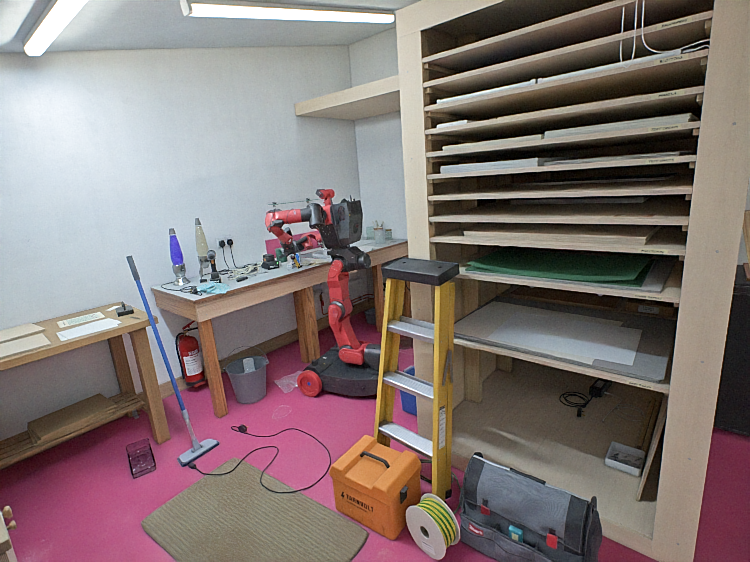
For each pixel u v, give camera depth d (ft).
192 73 10.106
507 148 5.405
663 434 7.189
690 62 4.098
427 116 6.051
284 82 12.176
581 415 7.783
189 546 5.939
